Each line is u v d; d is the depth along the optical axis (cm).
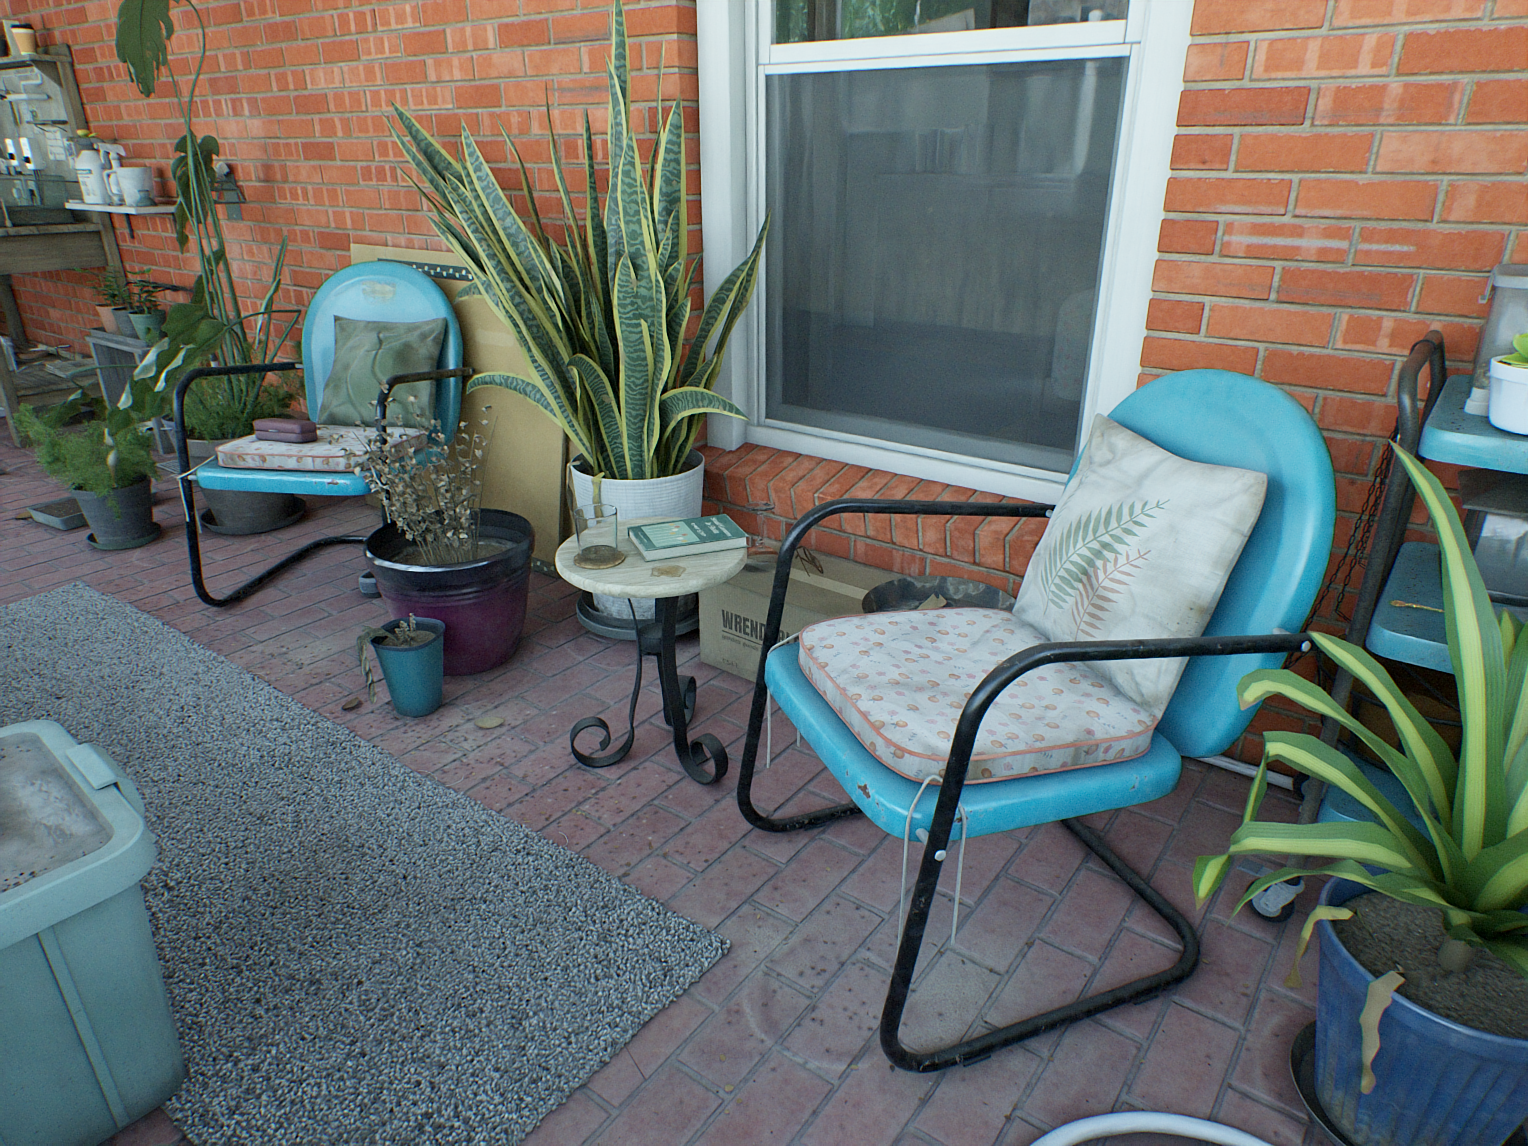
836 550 248.2
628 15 233.7
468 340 298.7
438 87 280.2
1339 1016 122.9
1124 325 195.4
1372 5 151.4
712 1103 132.2
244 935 159.4
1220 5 163.1
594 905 165.7
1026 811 127.4
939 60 207.7
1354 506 175.1
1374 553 135.3
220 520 328.1
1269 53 161.2
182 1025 143.0
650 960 154.1
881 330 241.6
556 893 168.6
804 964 154.7
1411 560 162.6
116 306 414.2
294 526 334.7
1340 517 177.1
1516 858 93.7
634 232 196.0
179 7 345.1
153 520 339.6
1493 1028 110.8
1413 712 115.5
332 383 280.8
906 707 135.3
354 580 292.2
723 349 231.9
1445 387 148.7
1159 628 139.5
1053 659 113.9
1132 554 141.4
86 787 125.5
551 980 150.8
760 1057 138.9
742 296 224.0
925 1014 145.8
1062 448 223.6
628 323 207.4
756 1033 142.7
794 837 183.1
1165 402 155.7
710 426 269.3
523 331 230.5
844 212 233.0
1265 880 94.2
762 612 226.9
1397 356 164.4
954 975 152.6
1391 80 153.3
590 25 241.3
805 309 248.3
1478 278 154.5
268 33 319.3
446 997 147.4
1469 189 151.6
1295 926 162.1
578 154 257.0
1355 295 164.9
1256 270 172.4
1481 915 98.5
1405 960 121.1
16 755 134.7
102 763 128.8
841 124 230.4
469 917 163.3
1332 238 164.3
